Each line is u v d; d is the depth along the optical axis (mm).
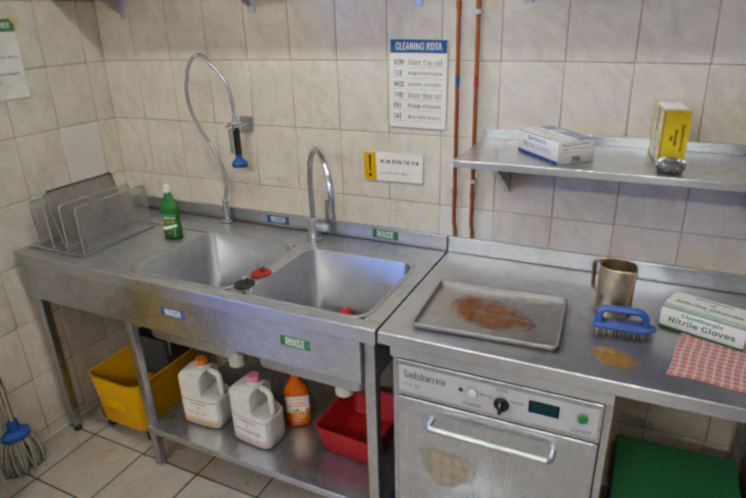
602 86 1720
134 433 2560
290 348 1773
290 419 2268
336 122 2152
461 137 1968
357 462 2086
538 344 1472
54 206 2222
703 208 1718
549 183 1892
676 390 1304
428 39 1888
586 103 1756
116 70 2531
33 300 2389
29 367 2413
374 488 1864
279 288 2027
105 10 2438
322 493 1978
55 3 2293
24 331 2370
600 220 1863
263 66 2201
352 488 1970
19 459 2285
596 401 1395
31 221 2334
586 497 1502
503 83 1842
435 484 1716
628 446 1767
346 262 2132
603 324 1523
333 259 2153
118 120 2634
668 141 1497
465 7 1808
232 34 2210
